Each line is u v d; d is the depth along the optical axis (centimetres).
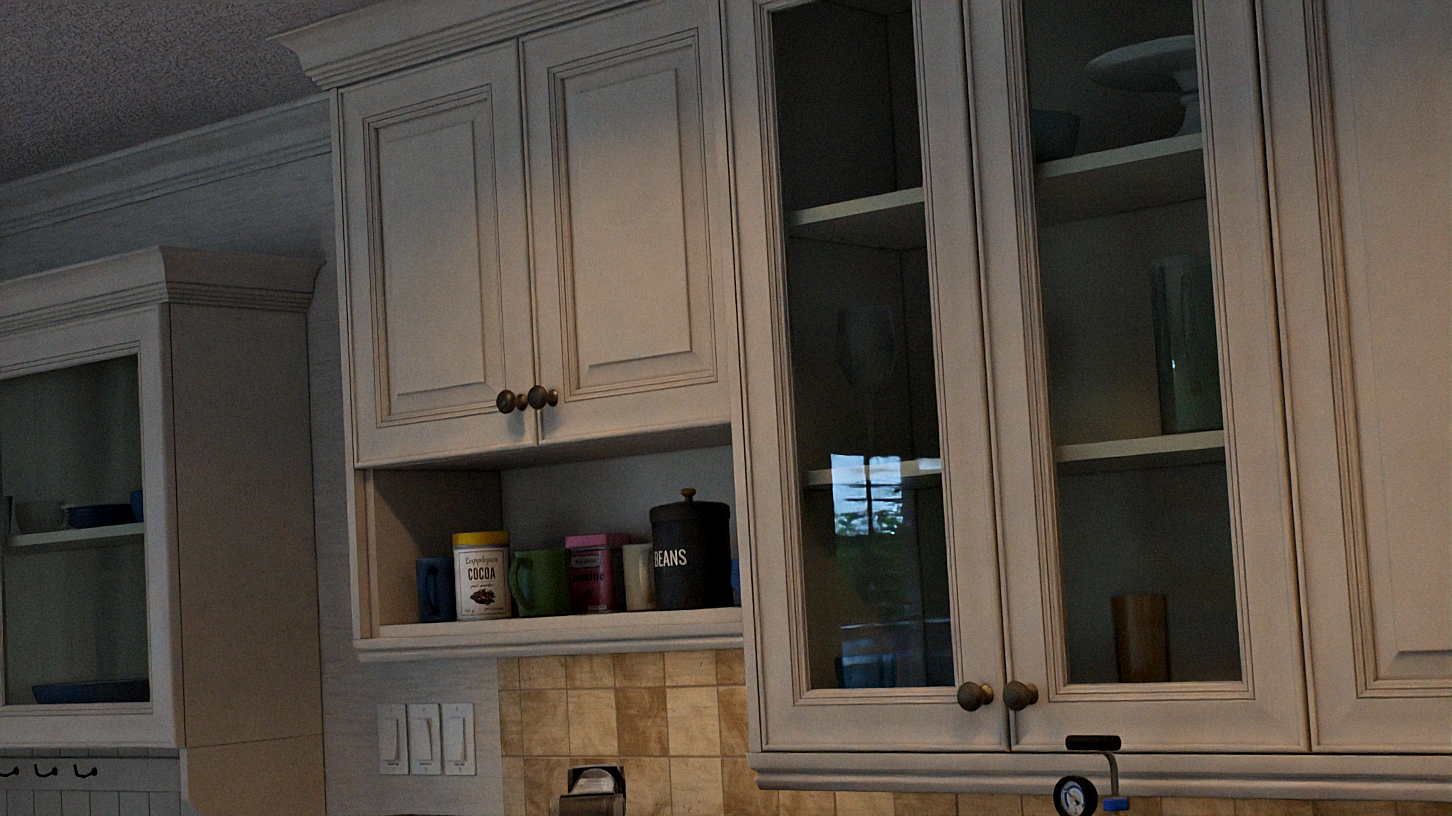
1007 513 258.6
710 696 331.5
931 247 266.2
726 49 287.3
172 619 368.5
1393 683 228.4
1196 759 241.7
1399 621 227.7
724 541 309.6
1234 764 238.9
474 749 364.3
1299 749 234.1
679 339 298.1
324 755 388.9
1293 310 236.3
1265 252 238.0
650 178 302.2
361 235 340.5
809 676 277.6
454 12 323.5
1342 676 231.7
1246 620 238.5
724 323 293.3
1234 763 238.9
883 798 310.8
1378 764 228.6
